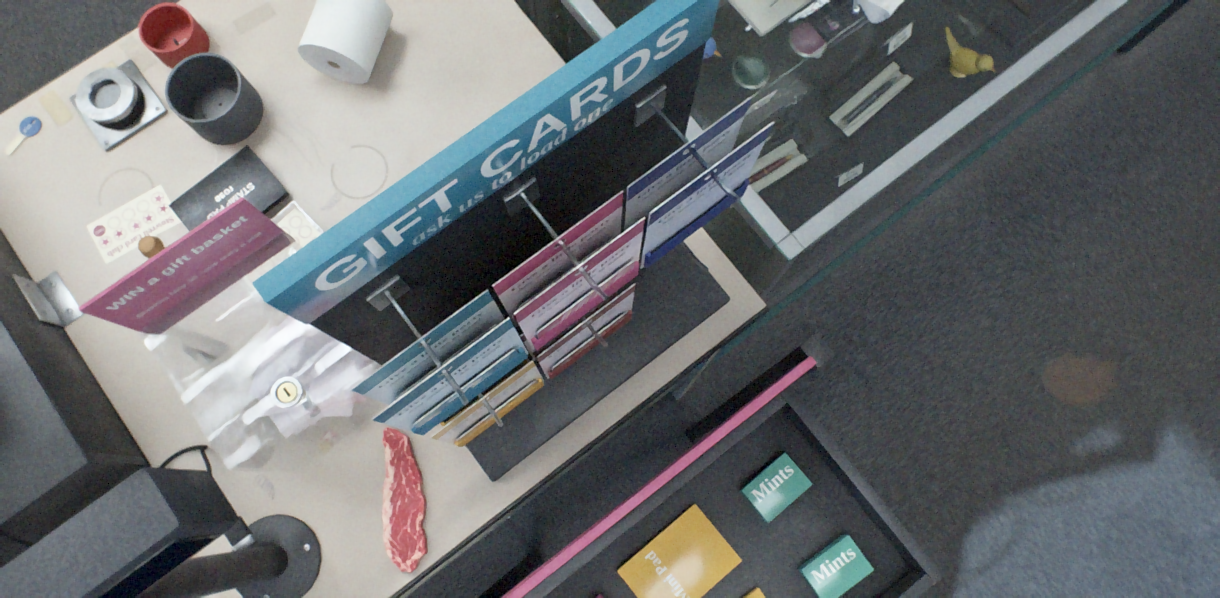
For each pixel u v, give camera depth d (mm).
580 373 863
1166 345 1813
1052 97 1732
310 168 926
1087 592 1700
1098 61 1740
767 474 829
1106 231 1870
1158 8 1530
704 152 575
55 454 751
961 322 1824
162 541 452
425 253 516
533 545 1722
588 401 857
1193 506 1738
